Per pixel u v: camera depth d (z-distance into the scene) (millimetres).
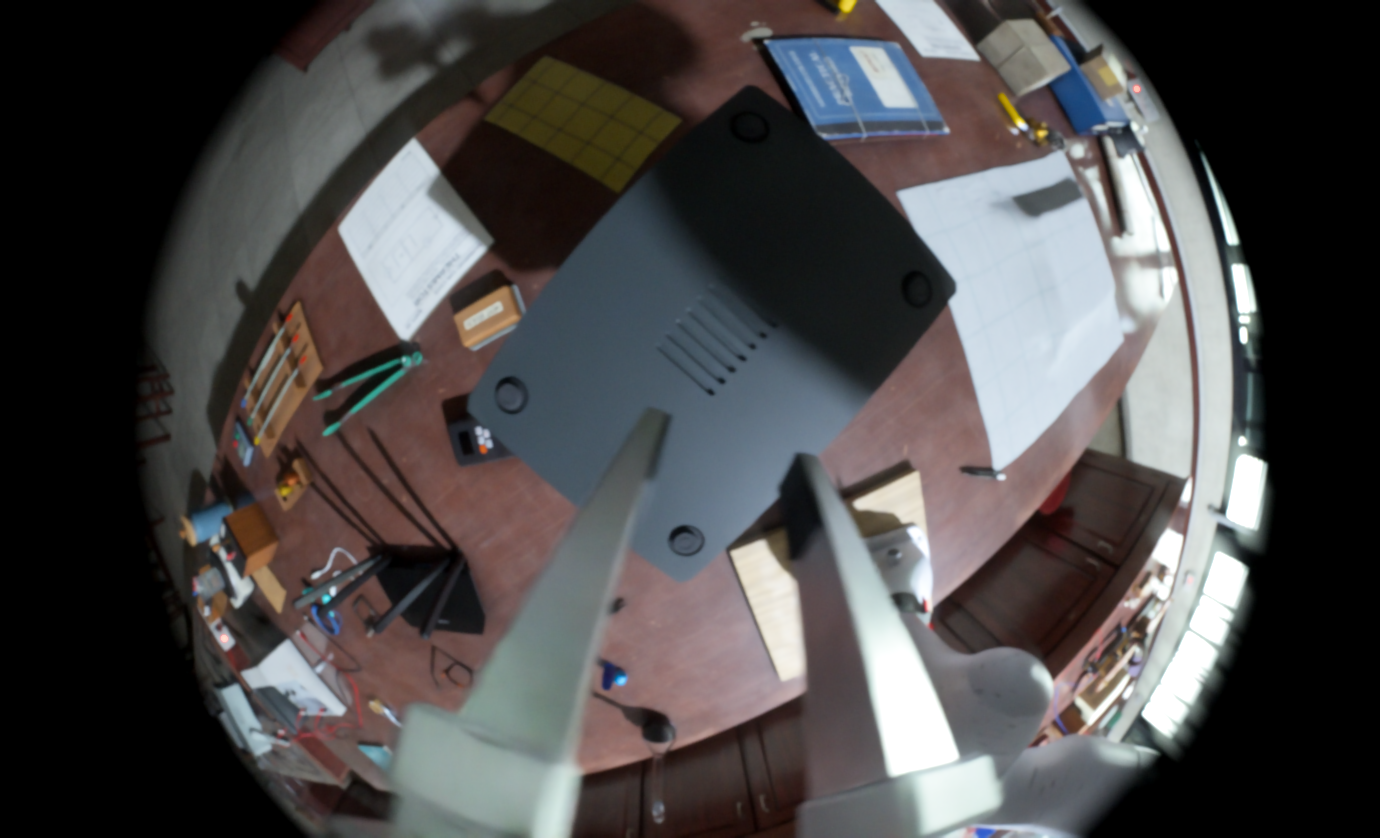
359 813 1333
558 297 205
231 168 837
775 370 216
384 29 869
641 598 540
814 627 72
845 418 223
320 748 777
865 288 206
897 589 437
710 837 968
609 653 557
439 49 991
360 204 398
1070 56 282
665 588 539
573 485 230
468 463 457
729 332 211
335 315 430
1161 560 752
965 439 533
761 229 198
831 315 209
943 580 580
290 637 531
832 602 70
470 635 539
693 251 201
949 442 531
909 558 480
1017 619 1103
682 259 202
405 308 440
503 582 523
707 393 219
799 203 194
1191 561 973
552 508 507
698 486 231
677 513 235
